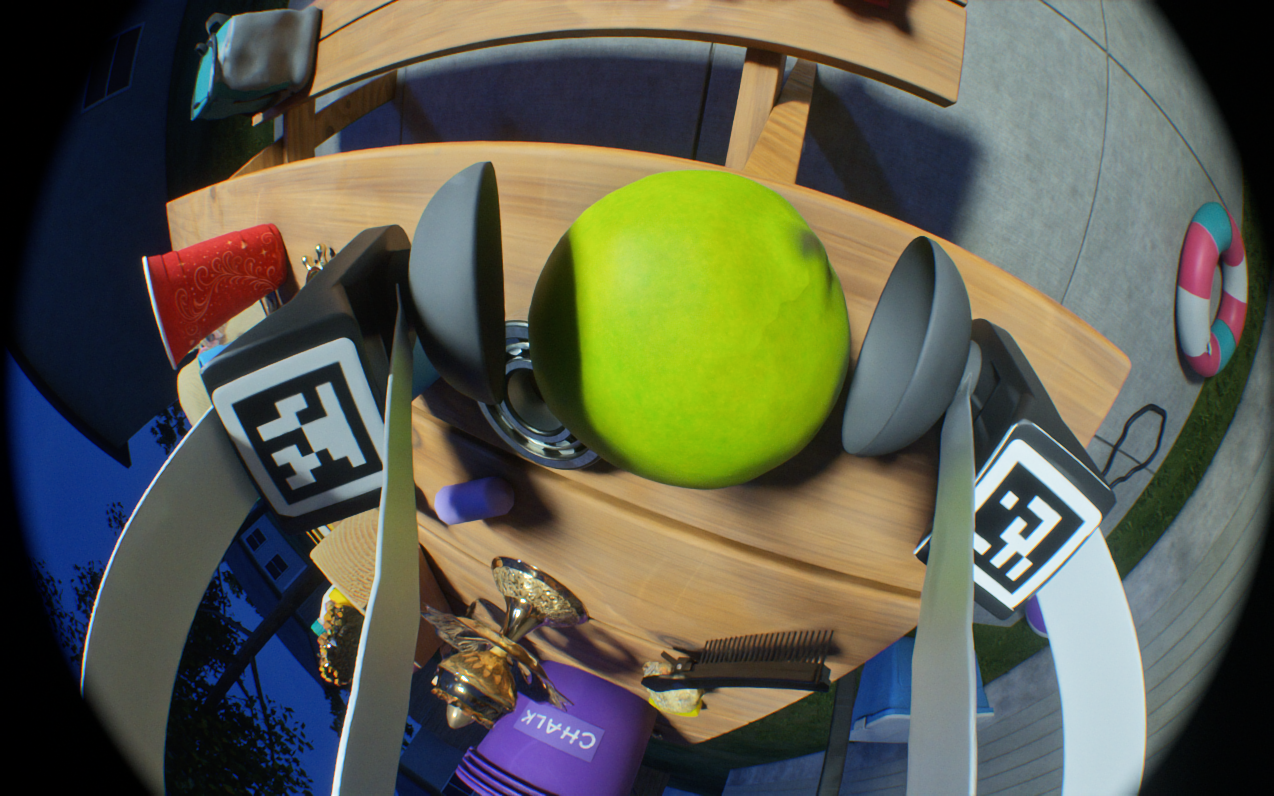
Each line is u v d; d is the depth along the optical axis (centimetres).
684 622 21.6
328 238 16.4
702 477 6.8
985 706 81.0
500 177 11.7
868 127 57.3
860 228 8.9
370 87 74.5
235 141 123.1
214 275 13.5
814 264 5.7
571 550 21.3
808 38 25.2
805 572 16.2
